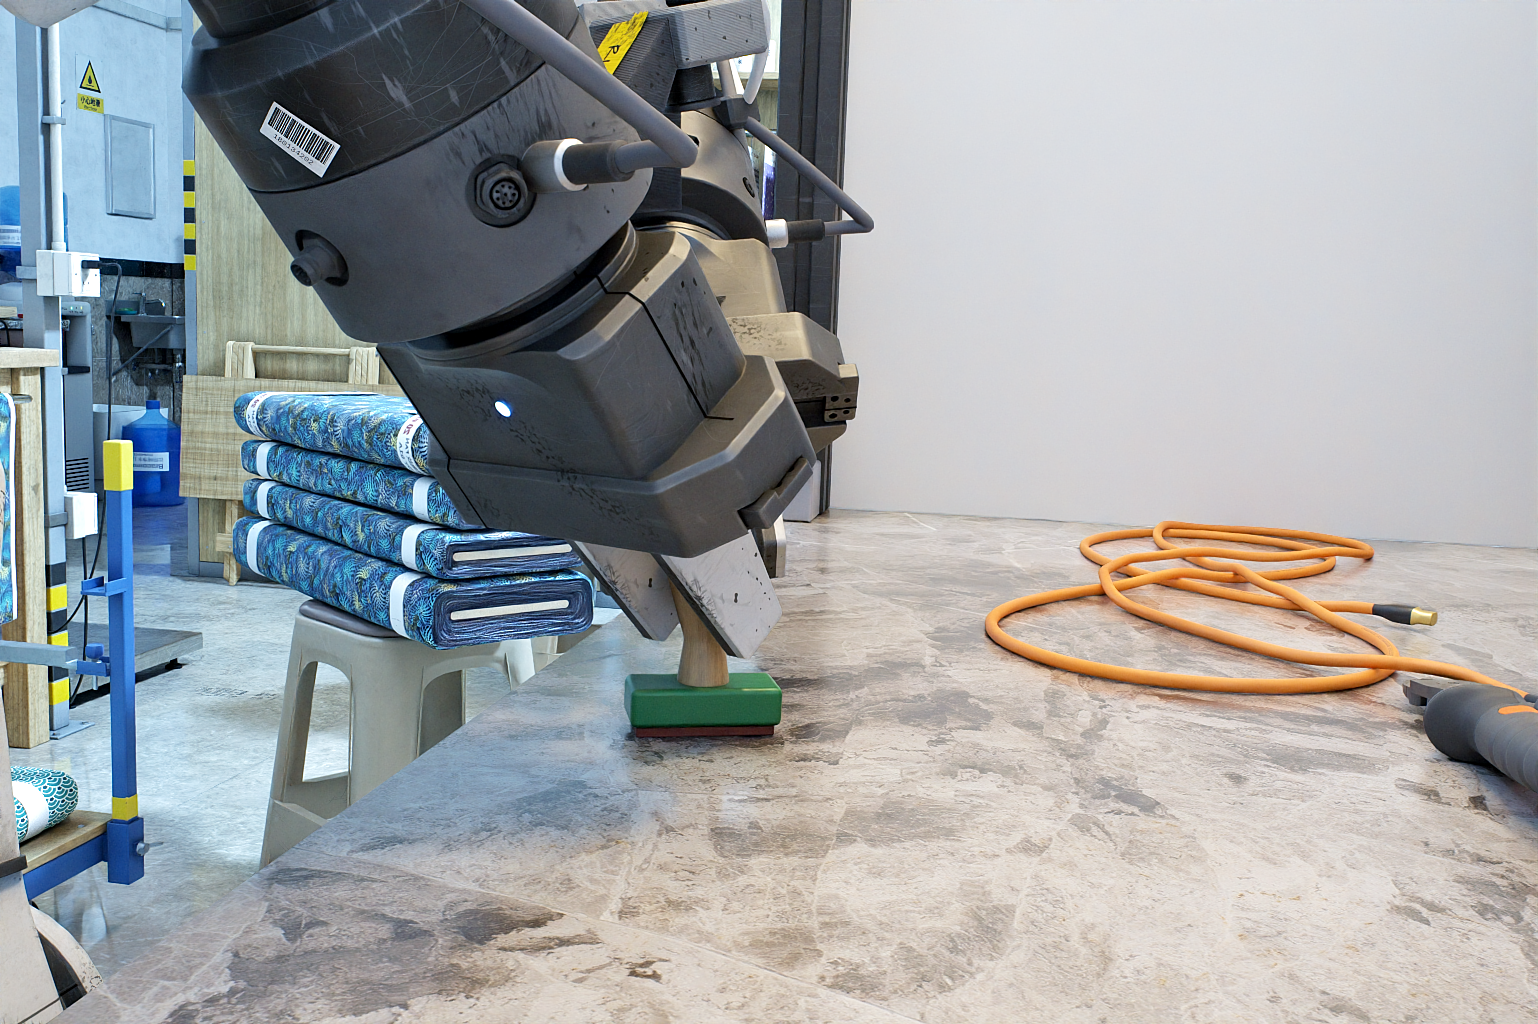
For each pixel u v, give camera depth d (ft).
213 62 1.021
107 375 23.192
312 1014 0.857
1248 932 1.026
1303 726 1.580
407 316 1.100
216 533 15.897
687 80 1.352
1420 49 2.979
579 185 1.047
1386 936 1.029
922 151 3.161
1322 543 3.016
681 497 1.181
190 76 1.051
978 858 1.150
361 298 1.103
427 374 1.252
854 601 2.194
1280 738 1.529
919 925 1.017
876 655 1.841
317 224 1.065
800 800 1.273
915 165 3.167
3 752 1.723
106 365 23.175
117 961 6.675
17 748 9.733
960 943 0.990
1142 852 1.177
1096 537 2.876
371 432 6.800
